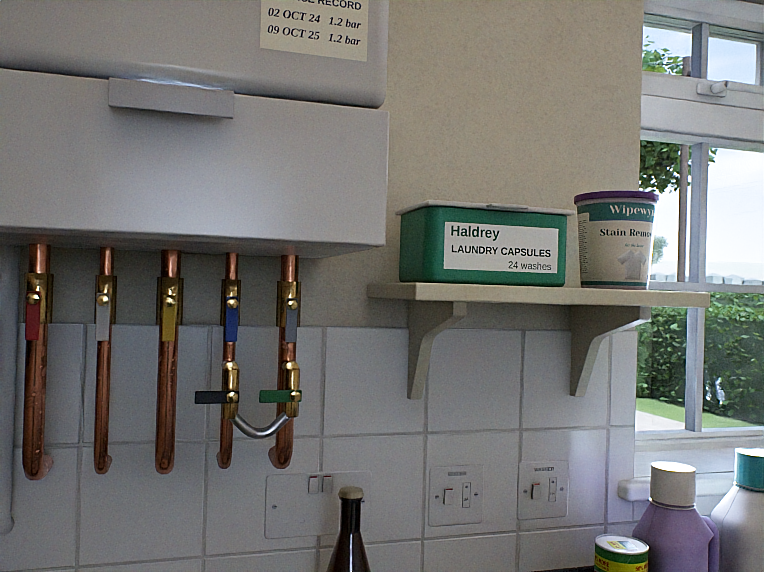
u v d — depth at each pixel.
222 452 0.807
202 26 0.596
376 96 0.644
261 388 0.890
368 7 0.639
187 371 0.864
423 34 0.963
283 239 0.616
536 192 1.015
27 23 0.556
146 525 0.849
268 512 0.891
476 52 0.987
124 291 0.849
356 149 0.636
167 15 0.587
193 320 0.873
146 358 0.849
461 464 0.971
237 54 0.604
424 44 0.964
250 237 0.608
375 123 0.641
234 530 0.880
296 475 0.902
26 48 0.556
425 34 0.964
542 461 1.008
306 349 0.907
